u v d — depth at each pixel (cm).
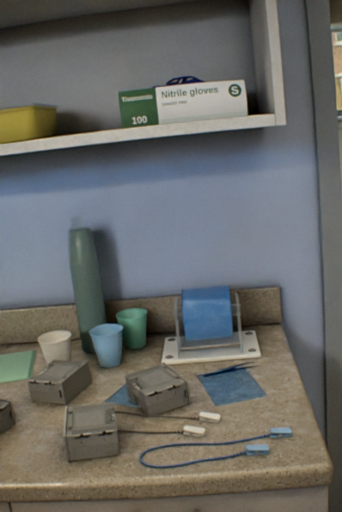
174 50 126.0
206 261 138.3
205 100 107.2
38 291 142.4
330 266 135.5
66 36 126.4
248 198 134.1
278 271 137.9
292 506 85.1
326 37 123.3
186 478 82.8
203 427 95.7
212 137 131.3
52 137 111.1
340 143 422.0
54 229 138.5
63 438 96.6
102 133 101.1
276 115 98.5
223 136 131.1
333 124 127.7
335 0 406.4
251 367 116.6
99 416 93.6
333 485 149.7
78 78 128.5
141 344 133.1
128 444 92.8
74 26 125.8
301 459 83.2
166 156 132.9
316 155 130.9
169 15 124.2
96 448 89.2
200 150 132.1
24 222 138.5
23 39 127.0
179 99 107.3
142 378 106.2
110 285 141.0
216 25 124.2
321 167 130.2
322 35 123.2
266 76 105.0
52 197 136.6
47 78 128.9
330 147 129.0
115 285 140.9
